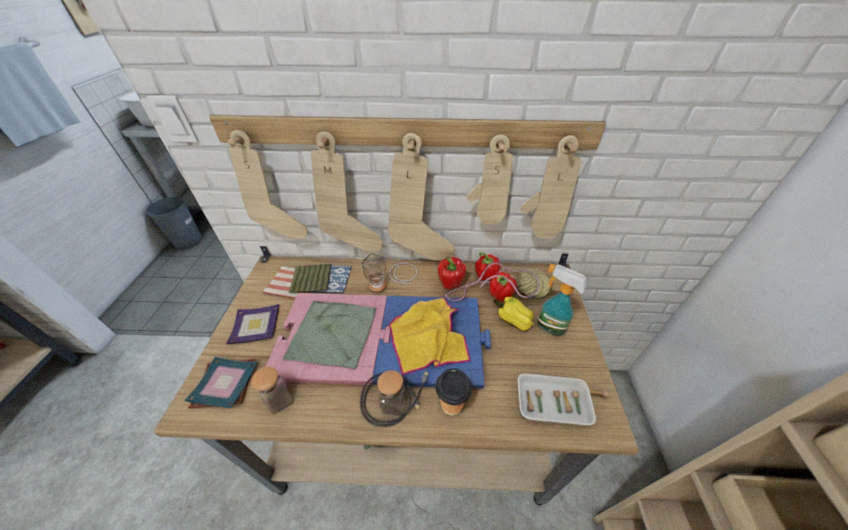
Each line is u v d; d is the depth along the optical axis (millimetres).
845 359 774
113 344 1768
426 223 1074
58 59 1667
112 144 1943
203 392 814
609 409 799
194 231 2319
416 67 767
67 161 1718
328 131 855
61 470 1344
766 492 723
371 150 910
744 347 1031
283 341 910
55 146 1664
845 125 786
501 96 801
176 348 1752
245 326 969
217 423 773
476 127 835
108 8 707
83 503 1265
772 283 949
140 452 1393
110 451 1395
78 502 1267
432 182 968
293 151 920
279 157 930
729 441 668
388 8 691
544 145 861
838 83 760
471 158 913
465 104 818
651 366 1478
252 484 1311
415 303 1008
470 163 923
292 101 826
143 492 1291
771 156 883
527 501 1274
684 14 682
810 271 852
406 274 1125
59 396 1564
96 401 1547
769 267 959
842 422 555
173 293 2027
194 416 784
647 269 1181
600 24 697
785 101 788
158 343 1774
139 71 790
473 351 890
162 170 2294
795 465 710
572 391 815
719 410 1116
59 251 1693
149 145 2187
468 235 1101
